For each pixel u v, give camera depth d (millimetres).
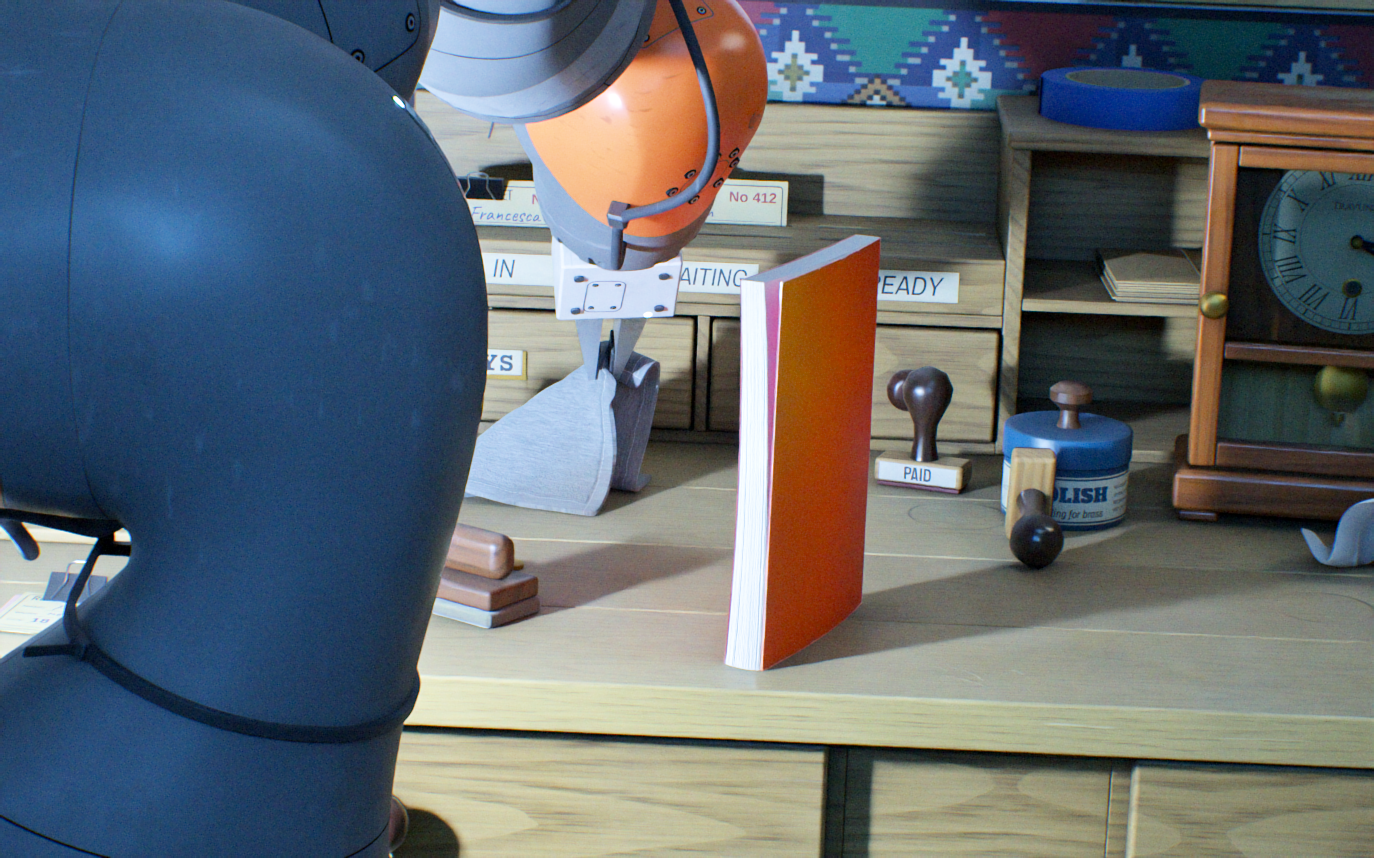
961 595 1957
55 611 1860
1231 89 2107
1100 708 1778
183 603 1072
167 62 1048
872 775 1829
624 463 2137
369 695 1101
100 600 1116
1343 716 1776
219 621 1068
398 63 1260
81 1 1076
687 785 1816
